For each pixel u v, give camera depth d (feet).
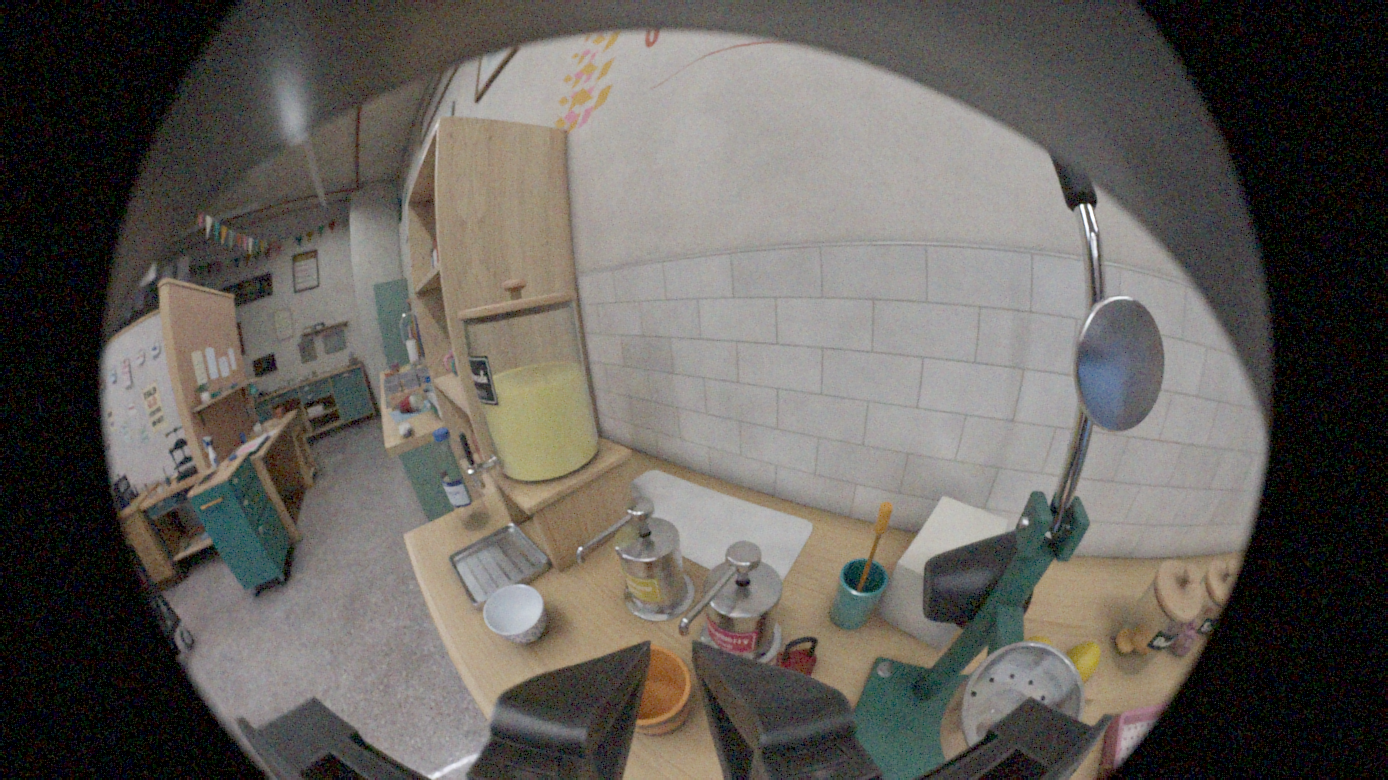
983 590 0.527
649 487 2.187
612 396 2.724
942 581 0.630
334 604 2.655
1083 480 0.752
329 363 10.833
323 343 10.446
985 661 0.262
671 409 2.321
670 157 1.772
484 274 2.025
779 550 1.515
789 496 1.893
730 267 1.734
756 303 1.701
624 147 1.959
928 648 0.770
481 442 2.134
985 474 1.126
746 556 0.873
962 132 0.833
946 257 1.062
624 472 1.755
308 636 1.724
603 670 0.205
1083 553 0.711
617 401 2.699
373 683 1.711
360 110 4.614
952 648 0.520
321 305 10.091
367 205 9.897
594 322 2.609
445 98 4.450
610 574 1.448
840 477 1.648
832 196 1.312
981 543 0.645
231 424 3.087
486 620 0.934
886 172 1.121
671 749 0.598
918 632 0.833
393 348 10.945
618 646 1.039
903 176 1.081
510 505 1.762
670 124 1.693
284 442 5.191
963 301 1.065
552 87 2.244
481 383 1.310
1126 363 0.203
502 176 1.963
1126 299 0.192
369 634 2.472
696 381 2.107
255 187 3.830
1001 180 0.805
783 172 1.413
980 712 0.200
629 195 2.055
